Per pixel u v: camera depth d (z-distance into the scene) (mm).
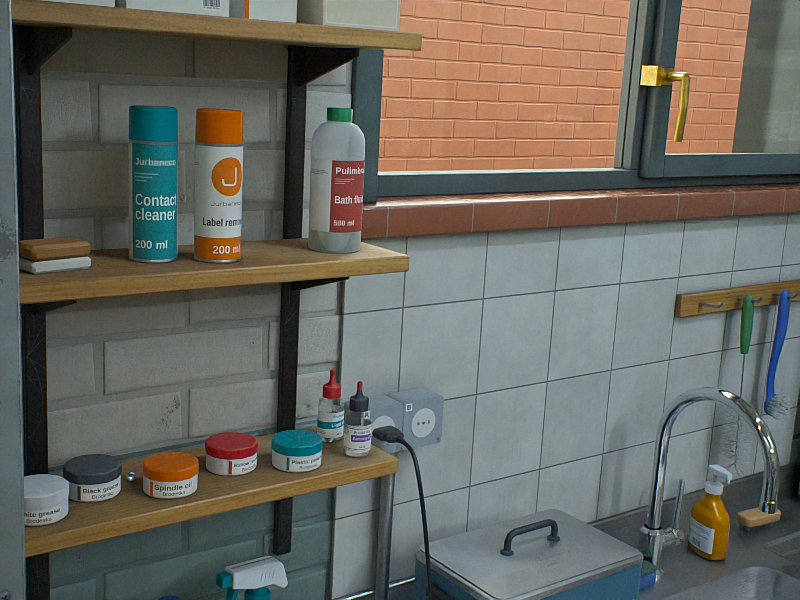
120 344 1244
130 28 1002
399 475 1537
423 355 1517
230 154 1122
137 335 1260
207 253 1141
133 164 1107
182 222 1261
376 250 1282
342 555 1503
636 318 1783
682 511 1964
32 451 1192
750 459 2076
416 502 1568
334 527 1485
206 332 1312
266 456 1298
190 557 1365
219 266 1128
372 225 1389
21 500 740
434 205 1446
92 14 978
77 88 1155
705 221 1840
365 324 1443
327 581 1514
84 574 1283
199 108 1132
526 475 1700
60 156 1158
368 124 1384
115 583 1307
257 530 1419
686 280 1842
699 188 1864
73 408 1231
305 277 1176
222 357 1331
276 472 1248
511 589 1355
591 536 1514
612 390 1785
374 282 1437
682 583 1783
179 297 1279
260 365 1367
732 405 1639
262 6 1131
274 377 1388
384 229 1402
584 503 1802
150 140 1096
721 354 1948
